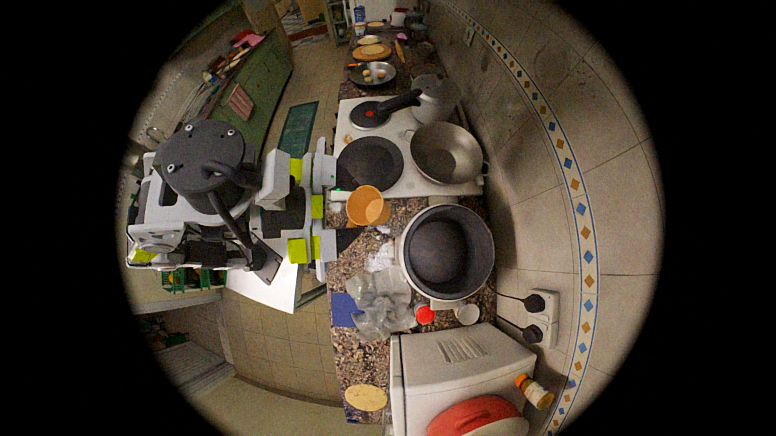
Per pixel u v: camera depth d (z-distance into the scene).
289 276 0.516
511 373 0.234
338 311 0.518
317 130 1.696
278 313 1.301
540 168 0.319
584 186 0.204
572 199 0.236
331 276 0.543
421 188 0.600
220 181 0.072
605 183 0.156
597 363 0.107
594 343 0.134
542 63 0.210
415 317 0.513
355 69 0.718
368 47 0.769
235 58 0.958
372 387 0.451
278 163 0.104
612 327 0.109
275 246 0.538
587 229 0.202
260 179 0.102
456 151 0.606
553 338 0.233
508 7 0.194
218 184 0.072
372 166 0.607
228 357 1.140
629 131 0.086
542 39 0.172
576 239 0.229
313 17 2.452
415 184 0.603
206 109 0.786
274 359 1.188
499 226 0.523
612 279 0.136
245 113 1.166
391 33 0.883
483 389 0.229
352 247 0.563
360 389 0.447
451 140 0.601
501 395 0.220
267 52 1.240
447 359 0.321
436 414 0.219
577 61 0.126
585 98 0.149
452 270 0.491
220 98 0.858
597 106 0.131
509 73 0.330
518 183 0.411
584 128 0.176
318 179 0.197
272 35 1.188
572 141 0.212
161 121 0.551
